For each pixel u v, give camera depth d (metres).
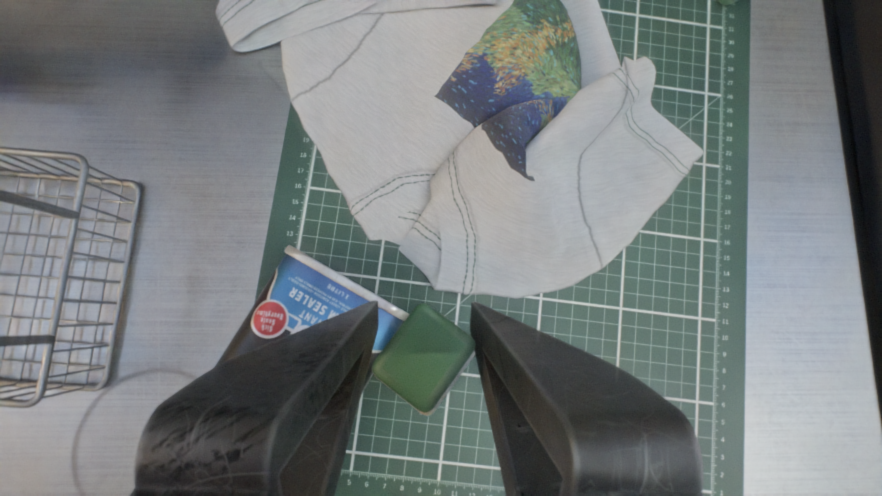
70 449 0.259
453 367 0.122
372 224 0.282
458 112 0.281
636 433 0.069
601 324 0.283
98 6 0.299
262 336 0.226
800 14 0.328
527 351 0.099
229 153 0.290
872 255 0.343
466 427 0.270
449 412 0.270
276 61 0.301
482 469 0.267
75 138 0.286
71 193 0.280
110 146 0.286
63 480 0.256
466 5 0.291
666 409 0.073
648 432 0.069
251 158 0.290
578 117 0.259
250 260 0.280
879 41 0.339
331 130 0.290
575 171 0.292
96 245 0.277
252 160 0.290
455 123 0.282
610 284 0.287
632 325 0.284
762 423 0.283
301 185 0.286
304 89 0.293
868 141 0.347
